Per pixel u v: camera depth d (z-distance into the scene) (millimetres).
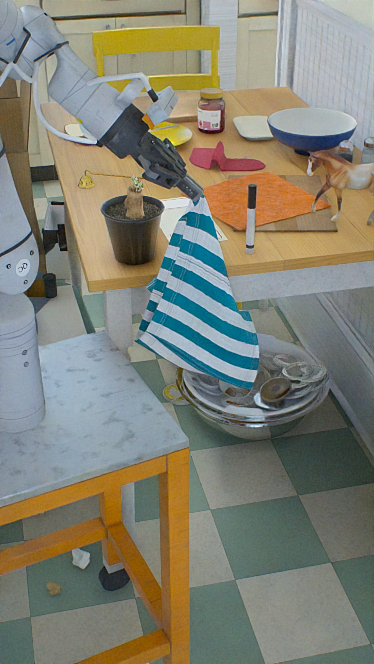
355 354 2332
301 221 1753
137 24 3586
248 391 2254
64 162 2057
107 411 1362
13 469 1245
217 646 1765
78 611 1842
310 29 2420
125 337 1670
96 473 1250
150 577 1655
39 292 2035
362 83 2123
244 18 3583
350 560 1963
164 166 1287
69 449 1282
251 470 2228
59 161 2063
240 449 2300
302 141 2004
